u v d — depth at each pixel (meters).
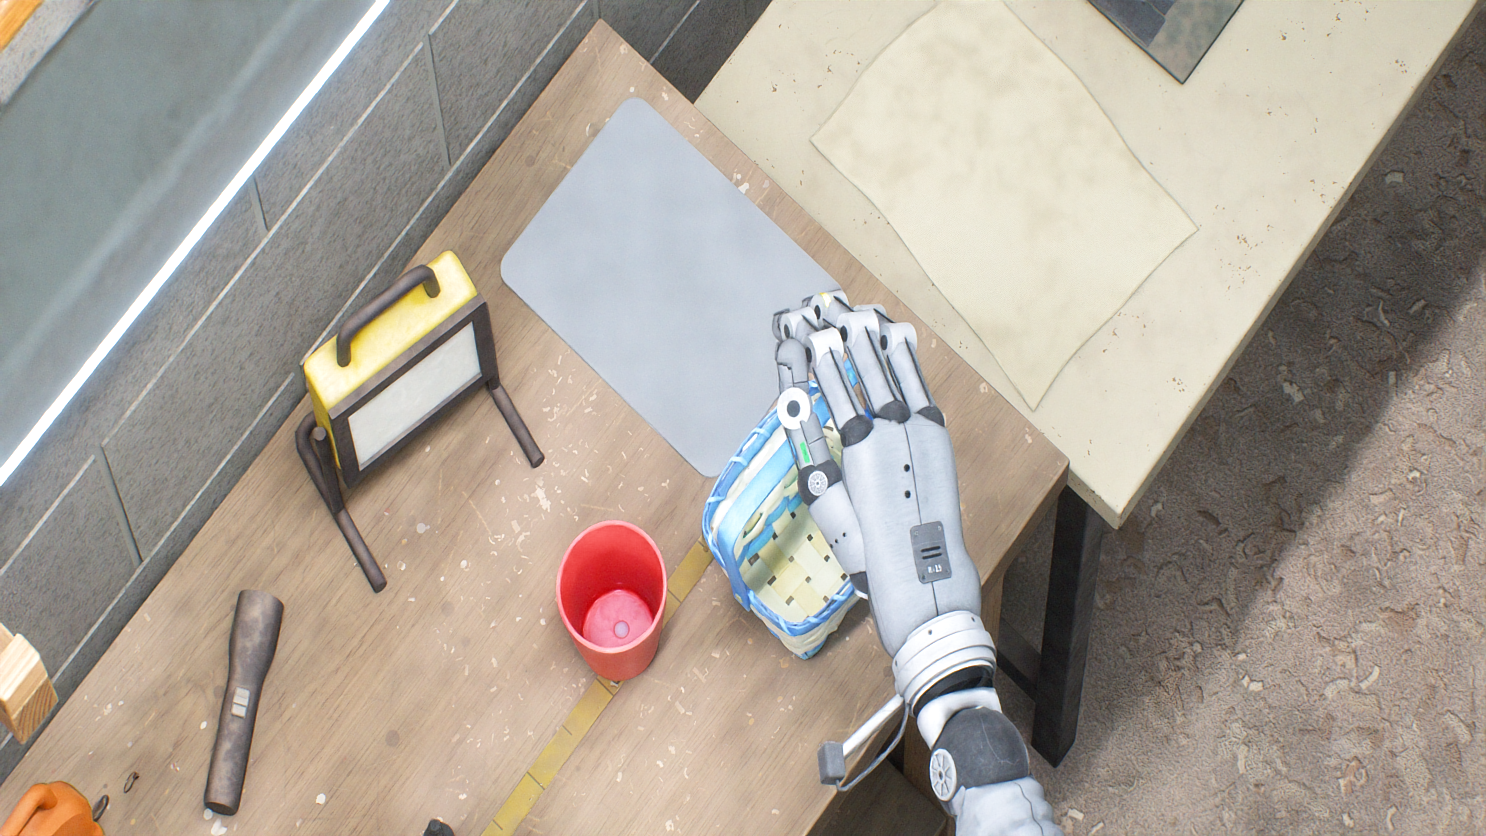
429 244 3.714
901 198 3.850
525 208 3.725
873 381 3.183
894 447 3.154
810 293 3.681
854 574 3.166
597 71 3.775
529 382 3.660
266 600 3.542
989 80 3.891
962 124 3.877
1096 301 3.804
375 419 3.482
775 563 3.583
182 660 3.571
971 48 3.907
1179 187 3.847
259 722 3.548
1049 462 3.615
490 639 3.570
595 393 3.654
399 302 3.457
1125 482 3.737
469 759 3.529
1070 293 3.808
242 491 3.629
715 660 3.556
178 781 3.530
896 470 3.153
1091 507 3.898
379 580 3.579
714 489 3.497
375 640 3.573
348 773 3.528
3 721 2.817
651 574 3.524
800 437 3.170
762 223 3.708
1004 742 3.101
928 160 3.864
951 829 4.239
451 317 3.450
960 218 3.840
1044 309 3.801
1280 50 3.897
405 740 3.537
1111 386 3.773
